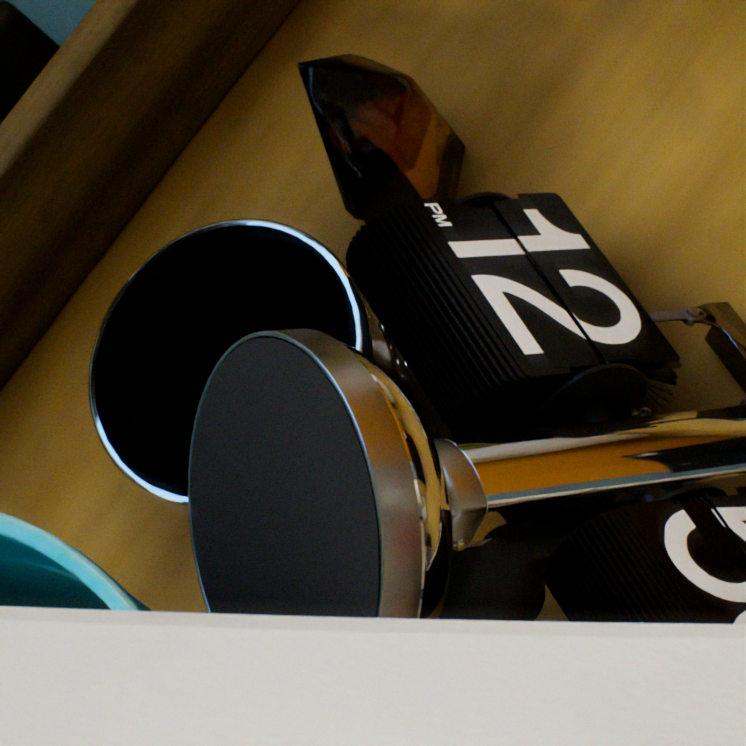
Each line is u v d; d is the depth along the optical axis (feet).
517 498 1.695
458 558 1.731
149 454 1.967
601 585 1.641
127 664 0.223
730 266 2.009
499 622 0.251
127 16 2.097
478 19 2.205
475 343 1.799
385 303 1.877
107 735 0.201
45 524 2.203
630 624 0.251
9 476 2.240
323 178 2.213
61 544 1.536
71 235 2.223
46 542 1.543
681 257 2.031
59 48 2.112
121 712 0.208
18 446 2.248
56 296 2.261
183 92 2.232
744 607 1.639
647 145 2.084
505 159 2.139
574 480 1.730
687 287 2.019
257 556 1.673
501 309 1.834
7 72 2.278
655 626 0.249
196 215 2.258
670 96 2.092
